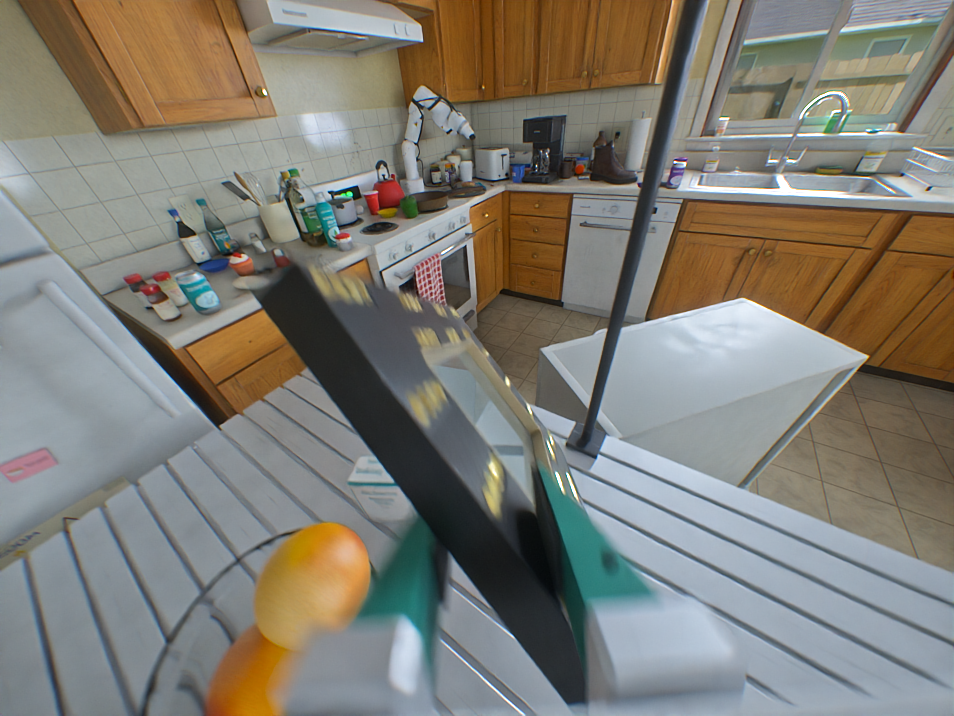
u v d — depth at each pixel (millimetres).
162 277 928
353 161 1812
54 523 640
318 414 711
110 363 648
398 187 1770
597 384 498
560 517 82
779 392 798
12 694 375
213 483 591
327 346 79
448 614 410
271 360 1132
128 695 378
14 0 828
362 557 343
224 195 1352
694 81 1806
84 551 508
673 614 53
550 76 1898
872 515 1180
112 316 633
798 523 460
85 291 591
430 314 181
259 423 703
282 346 1158
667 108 278
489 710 341
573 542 74
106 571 481
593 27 1674
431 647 69
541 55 1858
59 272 558
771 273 1656
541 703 342
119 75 828
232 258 1113
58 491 633
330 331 79
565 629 78
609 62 1725
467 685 357
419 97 1749
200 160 1253
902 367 1577
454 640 390
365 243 1337
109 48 801
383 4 1368
